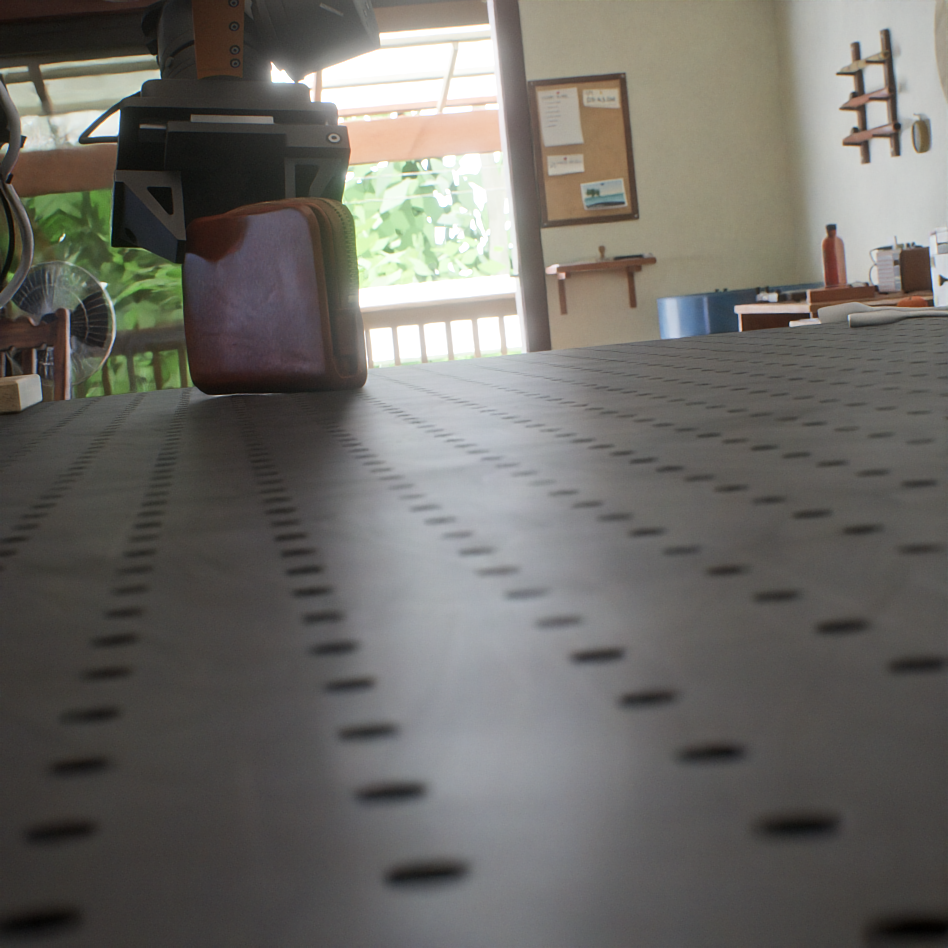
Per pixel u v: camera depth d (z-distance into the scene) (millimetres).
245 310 1035
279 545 359
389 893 141
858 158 6937
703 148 7795
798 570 270
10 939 138
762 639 223
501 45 7678
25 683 241
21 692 235
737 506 350
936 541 285
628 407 651
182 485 513
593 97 7727
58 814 173
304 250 997
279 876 148
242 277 1034
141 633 272
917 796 152
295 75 1124
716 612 244
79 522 440
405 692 213
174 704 219
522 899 136
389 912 136
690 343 1190
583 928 129
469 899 137
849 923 124
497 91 7807
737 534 313
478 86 10603
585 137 7736
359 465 522
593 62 7732
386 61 10064
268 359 1027
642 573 282
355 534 365
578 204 7749
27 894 149
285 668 234
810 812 151
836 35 7027
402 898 139
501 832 154
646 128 7768
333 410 815
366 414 761
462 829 156
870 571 263
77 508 476
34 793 182
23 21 7513
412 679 220
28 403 1169
